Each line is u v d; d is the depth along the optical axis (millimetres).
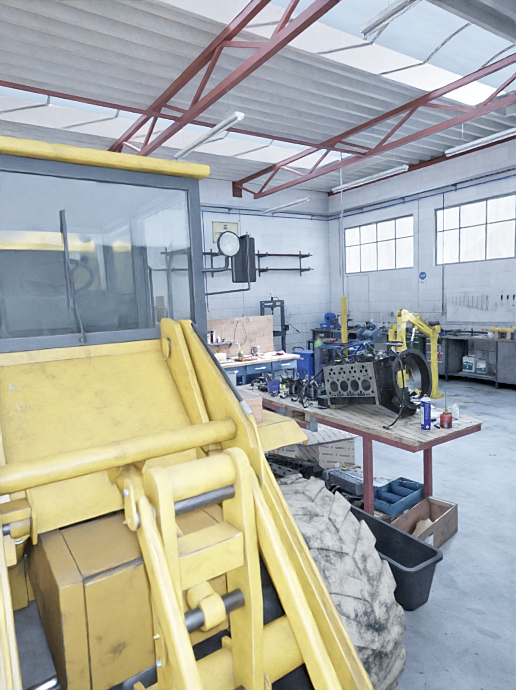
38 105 6877
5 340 1969
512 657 2281
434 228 9711
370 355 3385
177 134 8097
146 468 1913
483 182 8657
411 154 9259
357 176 10739
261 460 1276
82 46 4974
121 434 1972
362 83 6138
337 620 1482
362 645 1618
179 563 1119
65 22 4610
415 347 9463
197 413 2074
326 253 12314
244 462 1221
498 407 6913
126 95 6078
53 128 7017
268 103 6634
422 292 10046
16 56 5123
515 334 7717
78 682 1385
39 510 1659
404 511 3782
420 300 10109
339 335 11295
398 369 3422
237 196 10663
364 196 11163
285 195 11436
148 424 2053
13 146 1879
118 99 6278
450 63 6338
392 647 1701
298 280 11843
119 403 2068
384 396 3282
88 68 5310
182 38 4777
